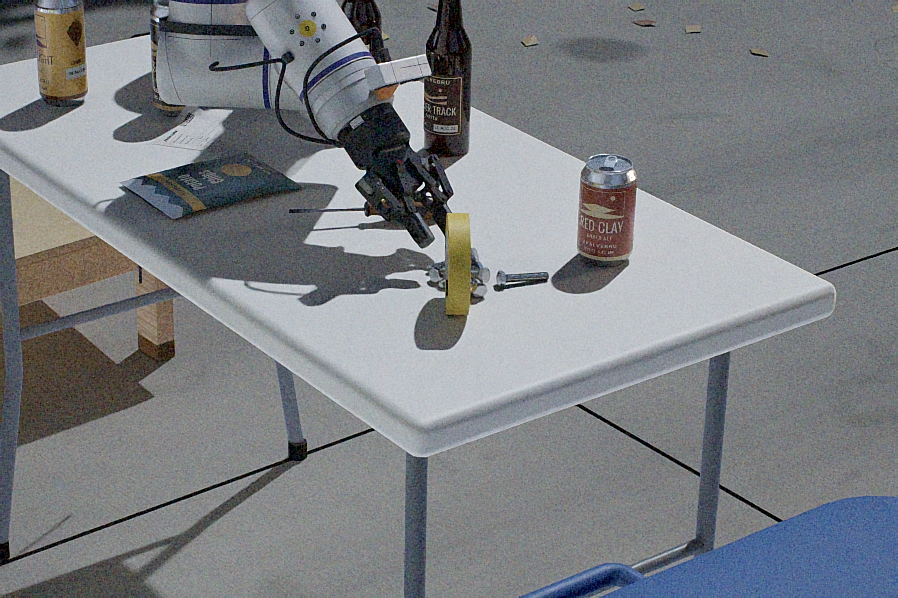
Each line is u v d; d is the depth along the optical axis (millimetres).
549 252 2677
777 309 2566
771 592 1493
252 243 2682
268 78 2741
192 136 2988
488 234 2721
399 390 2354
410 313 2520
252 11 2650
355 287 2578
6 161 2950
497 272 2587
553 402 2391
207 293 2584
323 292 2564
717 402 2715
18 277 3690
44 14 3017
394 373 2388
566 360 2424
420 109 3098
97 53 3276
